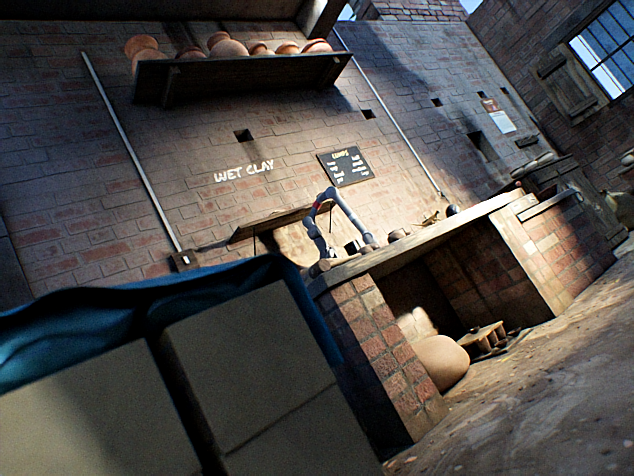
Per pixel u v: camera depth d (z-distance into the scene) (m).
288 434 0.881
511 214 2.818
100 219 2.325
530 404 1.521
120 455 0.738
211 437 0.835
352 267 2.004
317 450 0.892
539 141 4.957
